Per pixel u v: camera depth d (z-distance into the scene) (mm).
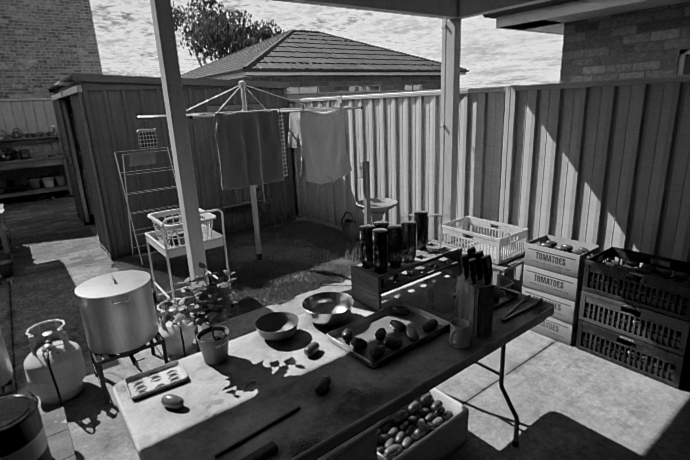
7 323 3826
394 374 1609
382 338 1813
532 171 3672
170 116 2531
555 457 2158
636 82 2932
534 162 3658
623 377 2733
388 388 1533
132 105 5186
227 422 1404
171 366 1716
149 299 2814
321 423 1380
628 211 3136
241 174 3798
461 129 4148
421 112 4497
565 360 2933
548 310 2034
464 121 4094
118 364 3126
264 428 1361
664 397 2540
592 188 3313
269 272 4678
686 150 2812
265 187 6454
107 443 2384
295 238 5875
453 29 3803
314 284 4305
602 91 3130
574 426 2352
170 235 3821
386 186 5172
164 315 3101
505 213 3922
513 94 3640
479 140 4008
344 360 1711
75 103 5258
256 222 4941
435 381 1589
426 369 1630
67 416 2612
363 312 2092
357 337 1791
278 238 5892
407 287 2347
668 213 2961
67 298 4289
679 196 2890
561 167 3475
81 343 3436
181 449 1301
